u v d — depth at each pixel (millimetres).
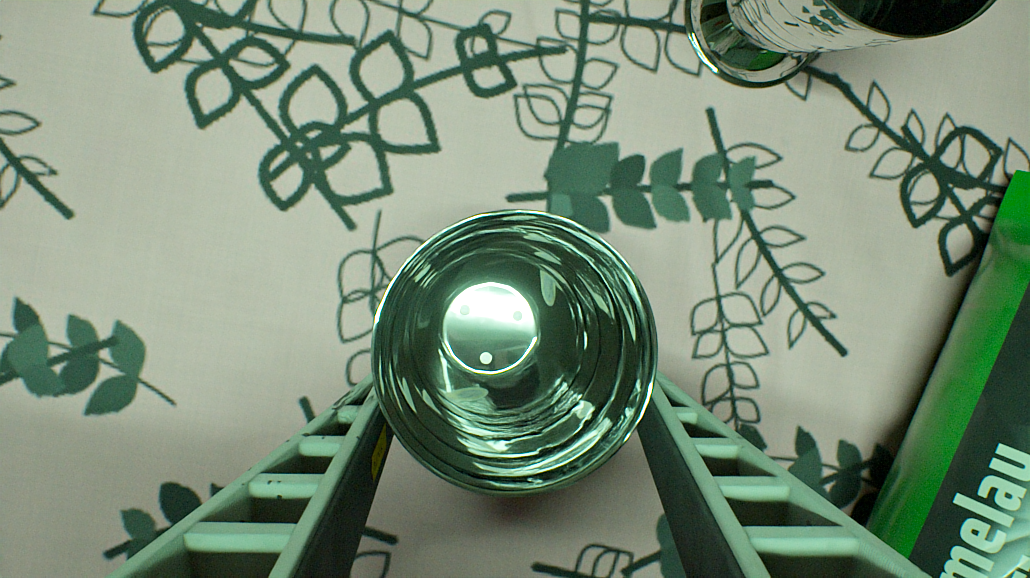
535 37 194
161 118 184
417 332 164
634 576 204
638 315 138
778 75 199
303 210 189
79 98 181
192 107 185
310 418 192
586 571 202
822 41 152
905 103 207
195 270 187
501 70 193
